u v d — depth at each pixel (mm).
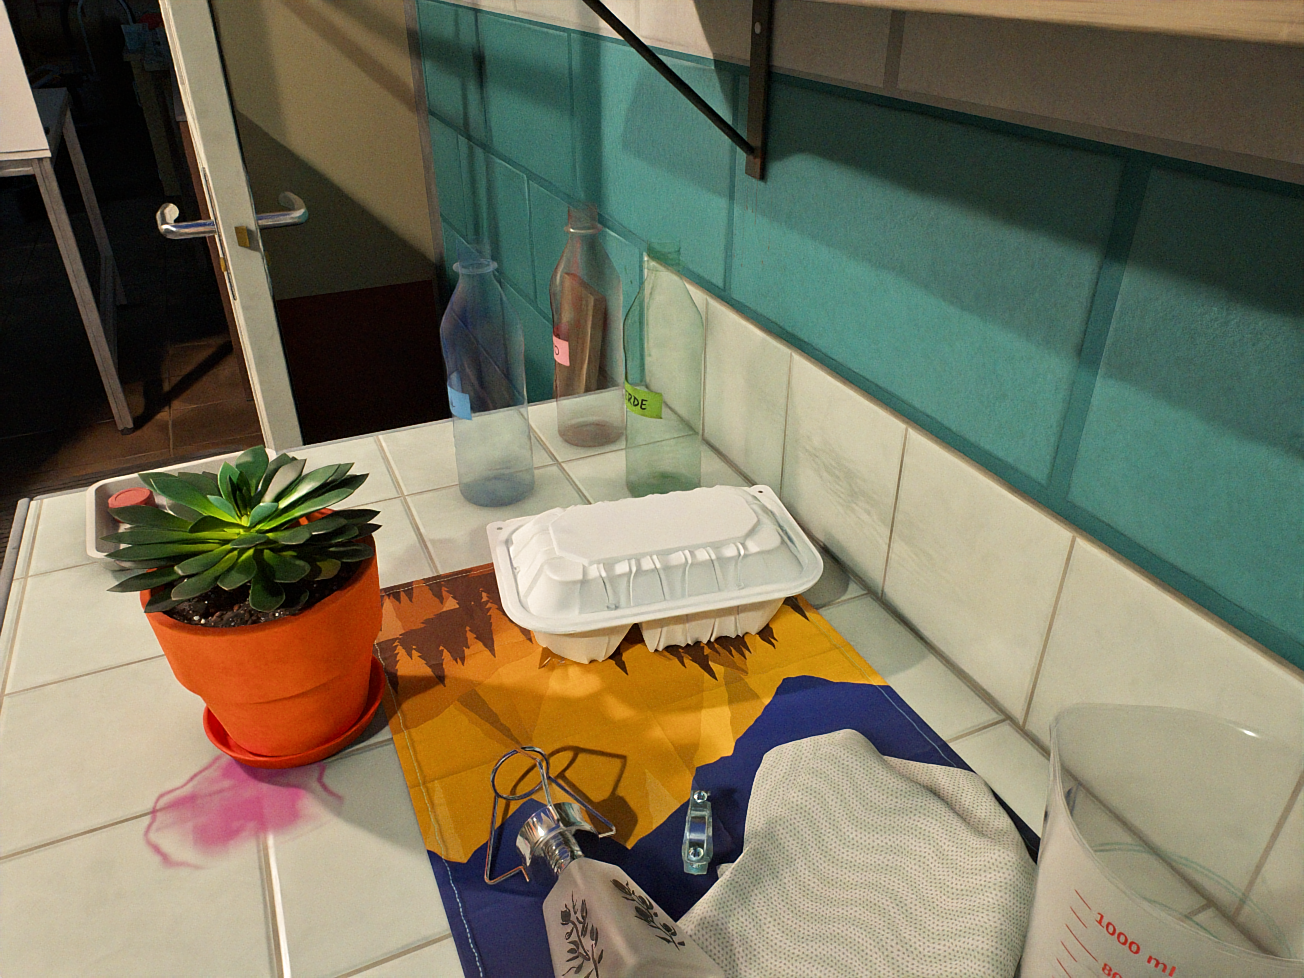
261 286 1112
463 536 799
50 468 2652
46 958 469
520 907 491
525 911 489
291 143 1889
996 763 578
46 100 3137
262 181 1899
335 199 1972
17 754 586
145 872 512
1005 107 522
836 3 338
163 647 526
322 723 569
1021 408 559
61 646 675
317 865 515
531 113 1262
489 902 494
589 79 1054
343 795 557
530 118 1271
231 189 1052
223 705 541
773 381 799
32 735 600
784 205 745
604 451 930
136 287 4030
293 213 1137
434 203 1991
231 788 561
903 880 479
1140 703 510
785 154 728
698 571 638
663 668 652
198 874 510
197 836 531
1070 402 526
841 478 734
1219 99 412
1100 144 473
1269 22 204
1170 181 441
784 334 791
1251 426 430
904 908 466
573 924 429
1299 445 412
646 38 906
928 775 562
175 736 599
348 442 948
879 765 505
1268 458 426
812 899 478
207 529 503
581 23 1042
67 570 757
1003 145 528
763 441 838
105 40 8021
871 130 629
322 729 573
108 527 803
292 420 1203
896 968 442
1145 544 498
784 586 642
